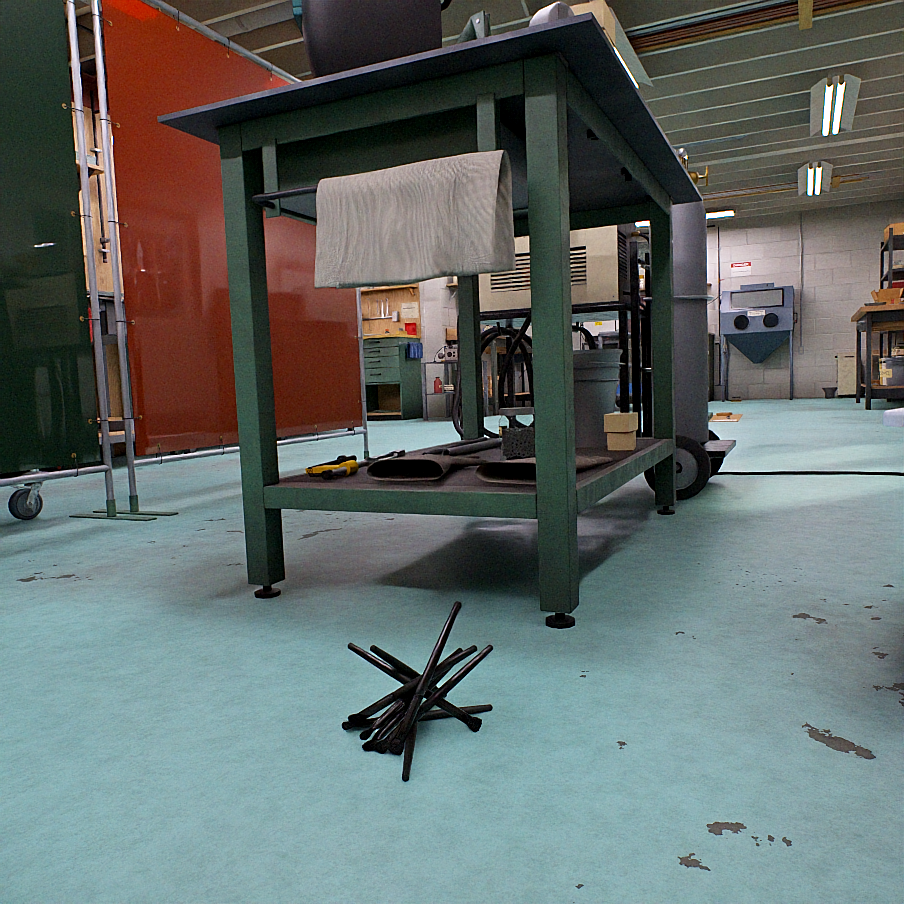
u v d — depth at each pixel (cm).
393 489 128.1
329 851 63.6
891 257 792.7
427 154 124.8
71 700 97.4
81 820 69.7
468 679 99.2
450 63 112.0
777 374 1004.2
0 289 207.4
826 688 92.0
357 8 118.3
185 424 269.4
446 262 112.3
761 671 98.0
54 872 62.2
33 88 216.1
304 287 333.3
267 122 130.5
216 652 113.2
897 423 76.1
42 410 218.8
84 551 191.0
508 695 93.6
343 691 96.9
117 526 225.6
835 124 594.9
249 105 125.4
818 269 972.4
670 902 55.8
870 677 94.7
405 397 825.9
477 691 95.2
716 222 1016.8
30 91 215.3
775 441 410.7
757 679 95.5
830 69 535.9
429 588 143.9
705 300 241.8
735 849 61.7
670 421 206.2
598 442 191.4
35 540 208.5
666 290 203.3
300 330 330.7
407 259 114.6
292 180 136.0
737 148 677.5
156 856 63.9
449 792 72.0
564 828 65.5
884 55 487.7
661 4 426.0
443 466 138.3
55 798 73.7
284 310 320.5
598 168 171.7
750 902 55.5
